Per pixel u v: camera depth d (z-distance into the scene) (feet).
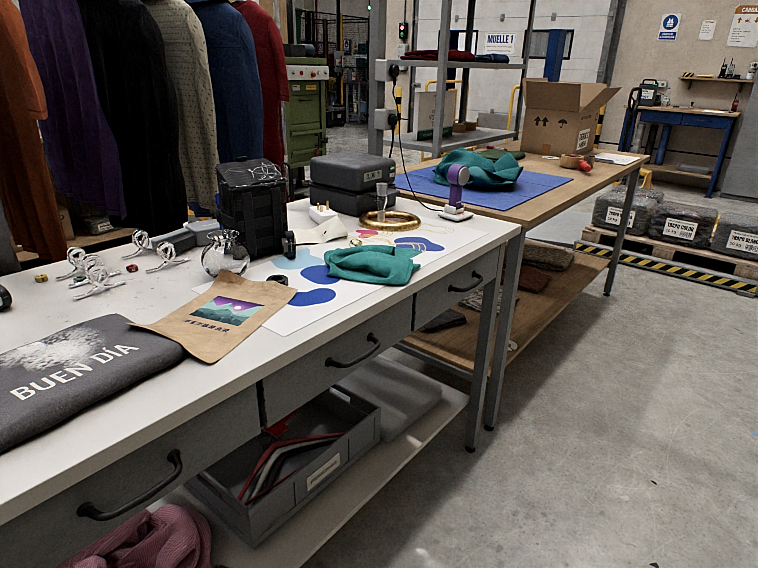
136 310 3.065
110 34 4.218
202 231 4.066
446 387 6.002
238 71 4.880
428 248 4.221
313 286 3.454
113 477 2.158
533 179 6.837
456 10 24.091
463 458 5.995
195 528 3.838
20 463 1.895
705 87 19.140
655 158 20.385
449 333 7.199
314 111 15.535
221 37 4.827
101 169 4.325
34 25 4.254
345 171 4.880
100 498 2.135
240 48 4.756
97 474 2.092
